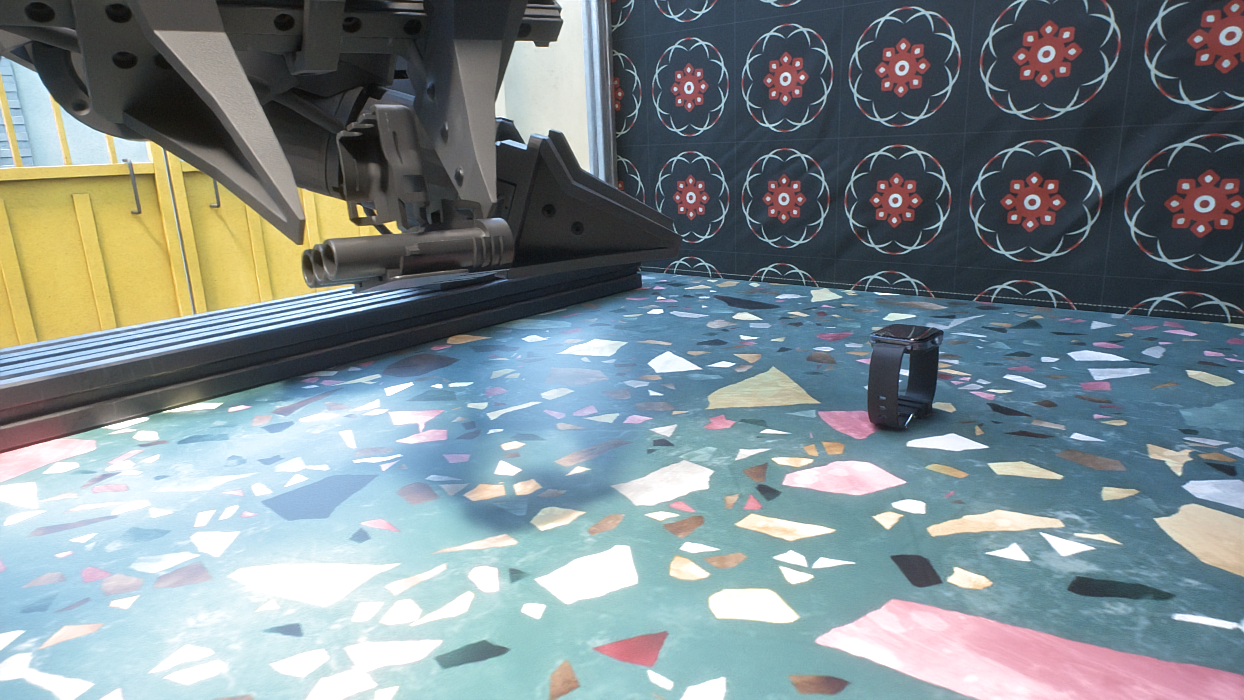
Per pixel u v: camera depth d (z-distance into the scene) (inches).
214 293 114.48
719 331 21.07
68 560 10.53
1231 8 18.37
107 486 12.84
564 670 7.88
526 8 11.32
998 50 21.51
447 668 8.00
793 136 25.78
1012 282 22.54
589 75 29.62
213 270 113.94
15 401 14.55
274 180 8.03
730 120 27.12
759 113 26.38
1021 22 21.03
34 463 13.96
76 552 10.73
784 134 25.97
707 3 26.72
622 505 11.35
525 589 9.33
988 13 21.47
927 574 9.29
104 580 9.99
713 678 7.68
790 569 9.51
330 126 14.09
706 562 9.74
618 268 26.55
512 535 10.62
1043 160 21.39
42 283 99.68
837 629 8.34
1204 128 19.12
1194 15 18.80
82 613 9.29
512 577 9.60
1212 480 11.38
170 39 8.11
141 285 107.59
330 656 8.27
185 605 9.34
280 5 9.58
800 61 25.09
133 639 8.74
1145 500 10.87
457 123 9.74
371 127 8.66
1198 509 10.57
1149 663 7.66
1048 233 21.70
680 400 15.72
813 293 25.41
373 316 19.81
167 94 9.45
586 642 8.30
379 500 11.86
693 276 29.41
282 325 18.30
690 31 27.36
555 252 14.44
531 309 23.81
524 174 12.96
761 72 26.01
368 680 7.88
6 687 8.07
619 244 14.57
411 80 11.30
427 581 9.60
